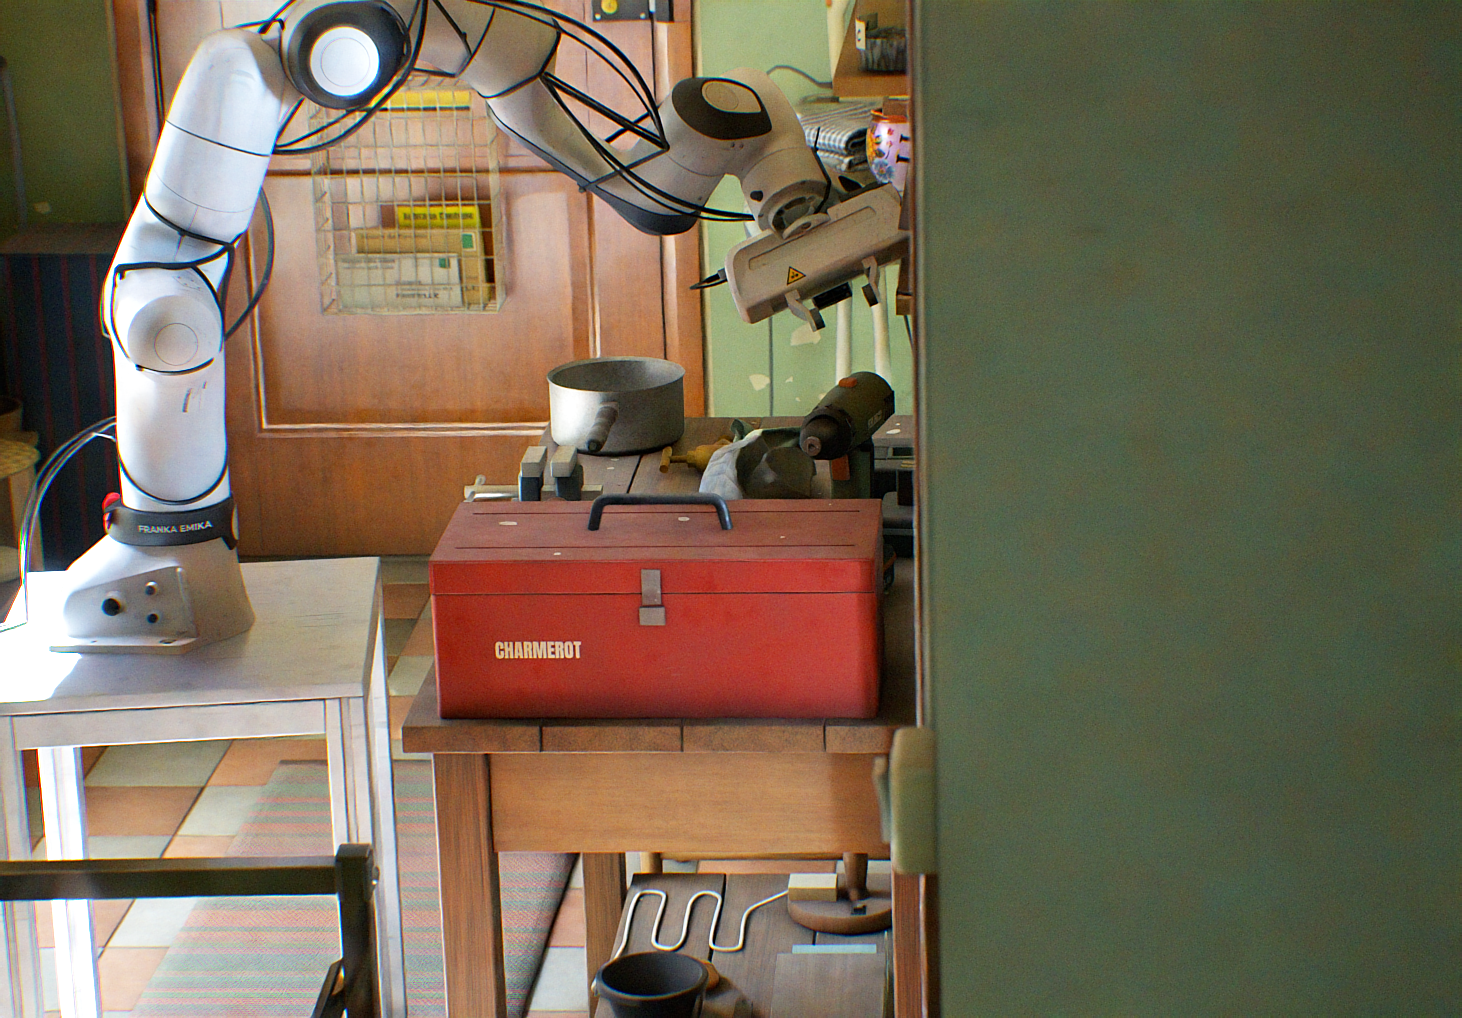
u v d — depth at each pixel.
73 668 3.473
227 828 5.123
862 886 4.232
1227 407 1.720
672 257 6.146
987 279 1.711
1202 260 1.699
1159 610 1.754
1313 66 1.667
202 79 3.411
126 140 6.168
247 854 5.005
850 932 4.181
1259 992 1.811
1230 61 1.670
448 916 3.295
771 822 3.255
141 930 4.773
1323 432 1.720
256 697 3.403
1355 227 1.688
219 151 3.413
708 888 4.336
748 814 3.254
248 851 5.016
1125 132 1.684
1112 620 1.758
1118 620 1.758
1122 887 1.800
